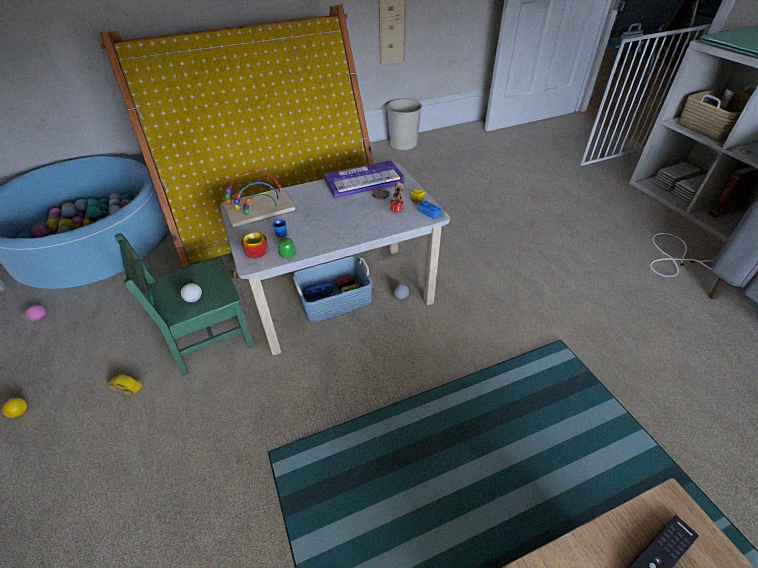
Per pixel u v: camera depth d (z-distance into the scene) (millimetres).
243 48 1893
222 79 1897
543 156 2849
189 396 1587
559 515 1260
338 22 1993
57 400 1588
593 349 1699
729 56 1918
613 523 852
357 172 1770
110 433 1488
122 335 1808
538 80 3008
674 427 1455
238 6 2267
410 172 2738
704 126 2138
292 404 1553
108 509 1307
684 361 1648
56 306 1942
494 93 2938
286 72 1974
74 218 2307
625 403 1525
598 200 2458
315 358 1699
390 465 1378
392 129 2879
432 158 2865
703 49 2007
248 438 1462
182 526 1268
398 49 2718
